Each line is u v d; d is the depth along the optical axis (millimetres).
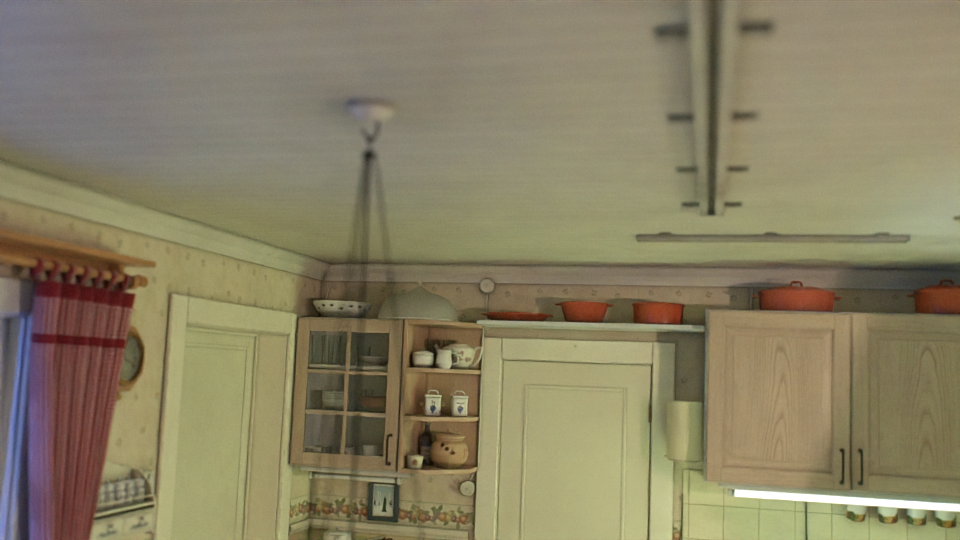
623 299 4365
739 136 1970
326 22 1408
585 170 2352
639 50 1476
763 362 3860
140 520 3071
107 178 2700
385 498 4522
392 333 4271
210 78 1709
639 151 2134
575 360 4367
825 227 3062
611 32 1404
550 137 2039
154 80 1734
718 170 2215
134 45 1545
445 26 1406
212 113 1949
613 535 4258
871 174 2274
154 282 3312
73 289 2671
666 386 4253
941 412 3679
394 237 3683
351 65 1604
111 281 2915
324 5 1342
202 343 3929
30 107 1957
